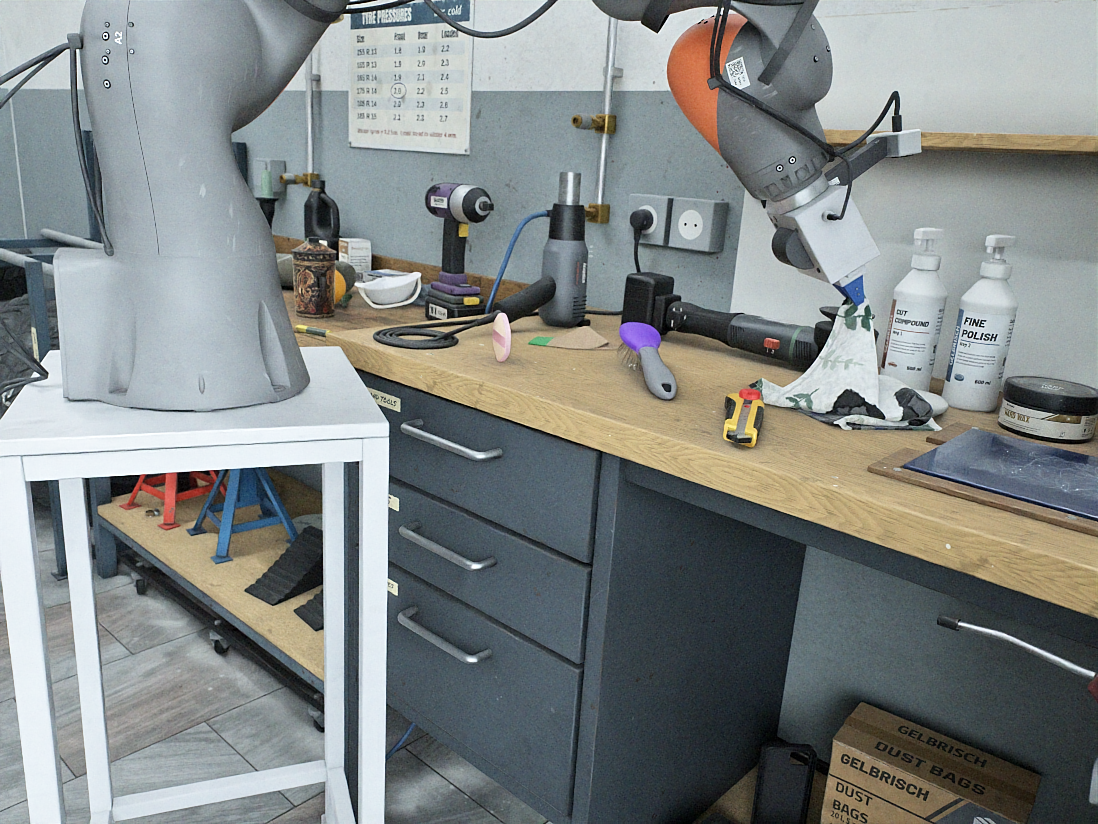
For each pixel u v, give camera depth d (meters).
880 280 1.323
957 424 1.027
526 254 1.847
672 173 1.572
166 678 1.986
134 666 2.023
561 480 1.075
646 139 1.597
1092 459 0.916
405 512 1.306
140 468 0.860
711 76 0.914
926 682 1.412
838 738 1.324
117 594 2.330
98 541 2.374
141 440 0.852
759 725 1.514
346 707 1.632
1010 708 1.330
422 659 1.340
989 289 1.083
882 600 1.439
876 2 1.290
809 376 1.076
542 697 1.167
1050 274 1.170
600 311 1.643
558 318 1.484
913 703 1.433
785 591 1.461
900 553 0.817
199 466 0.879
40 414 0.888
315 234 2.175
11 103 3.689
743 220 1.460
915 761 1.284
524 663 1.180
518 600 1.167
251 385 0.955
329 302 1.709
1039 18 1.131
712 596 1.270
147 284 0.918
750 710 1.470
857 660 1.488
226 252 0.930
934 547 0.759
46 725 0.900
